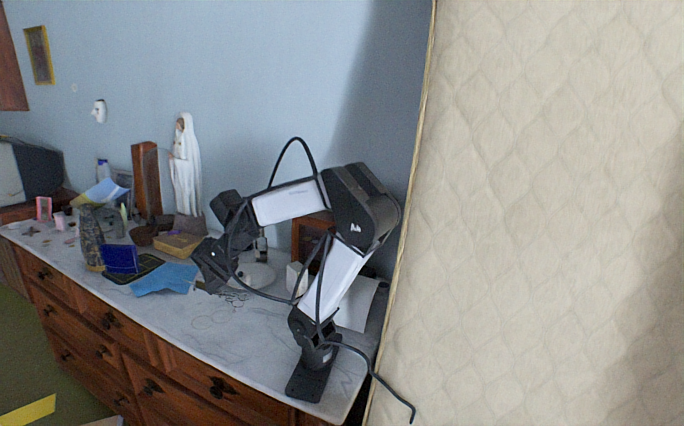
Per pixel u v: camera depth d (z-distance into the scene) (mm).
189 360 718
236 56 997
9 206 1353
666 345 448
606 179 474
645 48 431
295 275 836
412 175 596
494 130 532
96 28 1245
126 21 1156
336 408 527
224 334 681
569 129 488
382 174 923
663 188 442
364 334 733
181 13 1035
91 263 823
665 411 446
